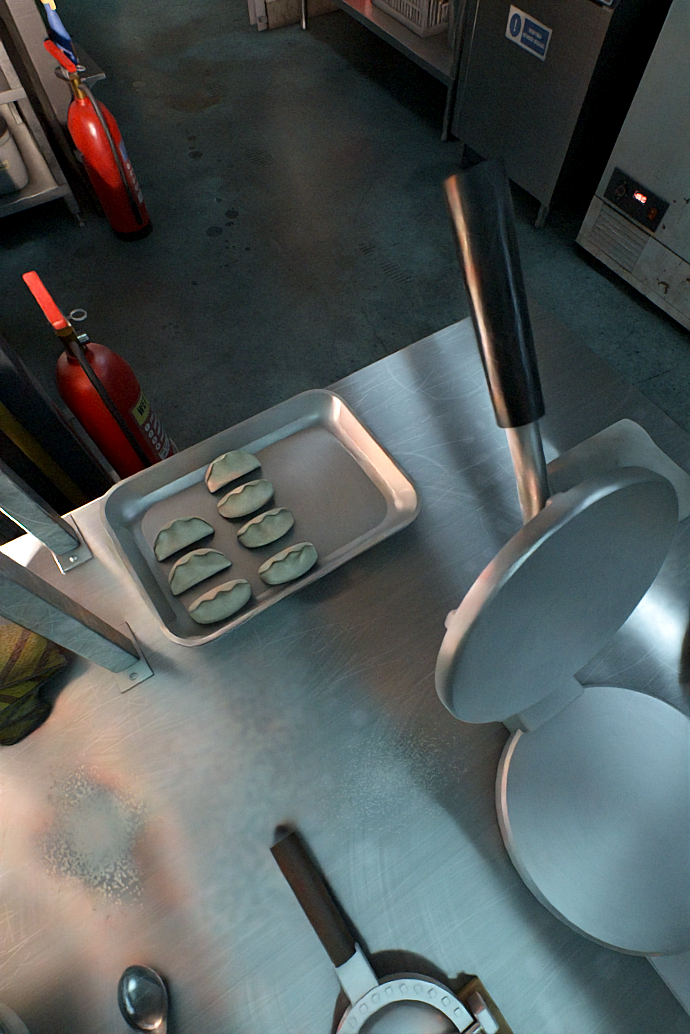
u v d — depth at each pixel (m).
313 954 0.371
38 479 1.092
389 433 0.562
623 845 0.372
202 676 0.451
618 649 0.467
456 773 0.422
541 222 2.013
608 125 1.761
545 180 1.865
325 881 0.390
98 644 0.389
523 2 1.616
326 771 0.421
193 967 0.367
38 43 1.572
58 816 0.405
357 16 2.303
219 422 1.627
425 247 1.982
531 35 1.645
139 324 1.794
